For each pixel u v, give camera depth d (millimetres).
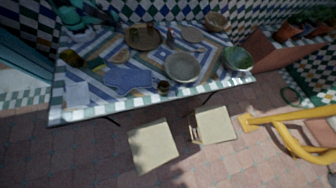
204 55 757
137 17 807
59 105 499
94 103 525
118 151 1086
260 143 1324
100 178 984
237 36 1326
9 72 1245
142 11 777
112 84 556
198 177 1094
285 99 1634
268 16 1158
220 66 737
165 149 763
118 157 1067
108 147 1088
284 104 1614
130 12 762
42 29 715
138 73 601
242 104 1512
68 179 952
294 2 1077
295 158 1281
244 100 1543
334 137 1293
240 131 1350
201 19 969
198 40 793
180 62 687
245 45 1447
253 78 737
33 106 1141
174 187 1034
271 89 1697
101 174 997
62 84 540
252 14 1073
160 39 751
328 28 1135
